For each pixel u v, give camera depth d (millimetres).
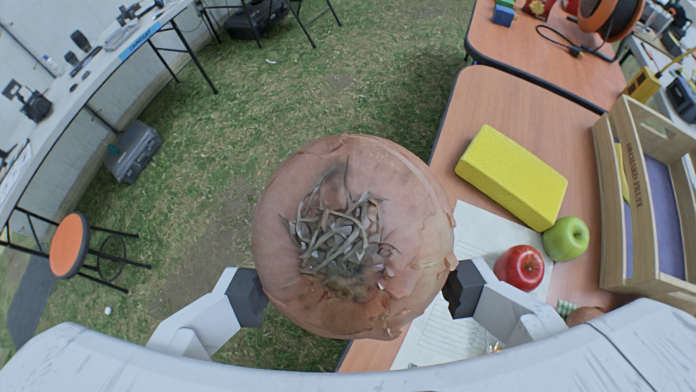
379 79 1585
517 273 288
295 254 63
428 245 64
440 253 67
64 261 697
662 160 377
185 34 1822
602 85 522
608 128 389
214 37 2106
